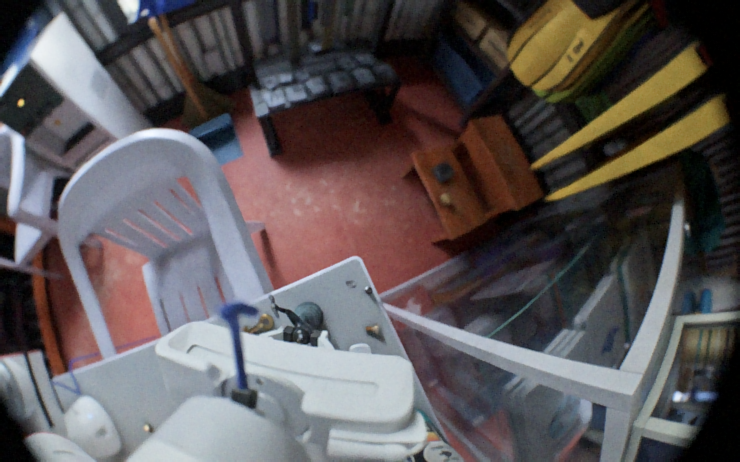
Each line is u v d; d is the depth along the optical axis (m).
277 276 1.028
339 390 0.132
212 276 0.617
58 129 0.390
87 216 0.317
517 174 0.840
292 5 0.616
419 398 0.340
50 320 0.615
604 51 0.239
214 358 0.139
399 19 1.083
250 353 0.154
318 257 1.073
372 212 1.153
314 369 0.149
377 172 1.199
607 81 0.397
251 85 0.898
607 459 0.064
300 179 1.132
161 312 0.555
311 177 1.142
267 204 1.084
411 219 1.176
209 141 1.096
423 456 0.203
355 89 0.939
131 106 0.717
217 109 1.063
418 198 1.205
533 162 1.229
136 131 0.764
